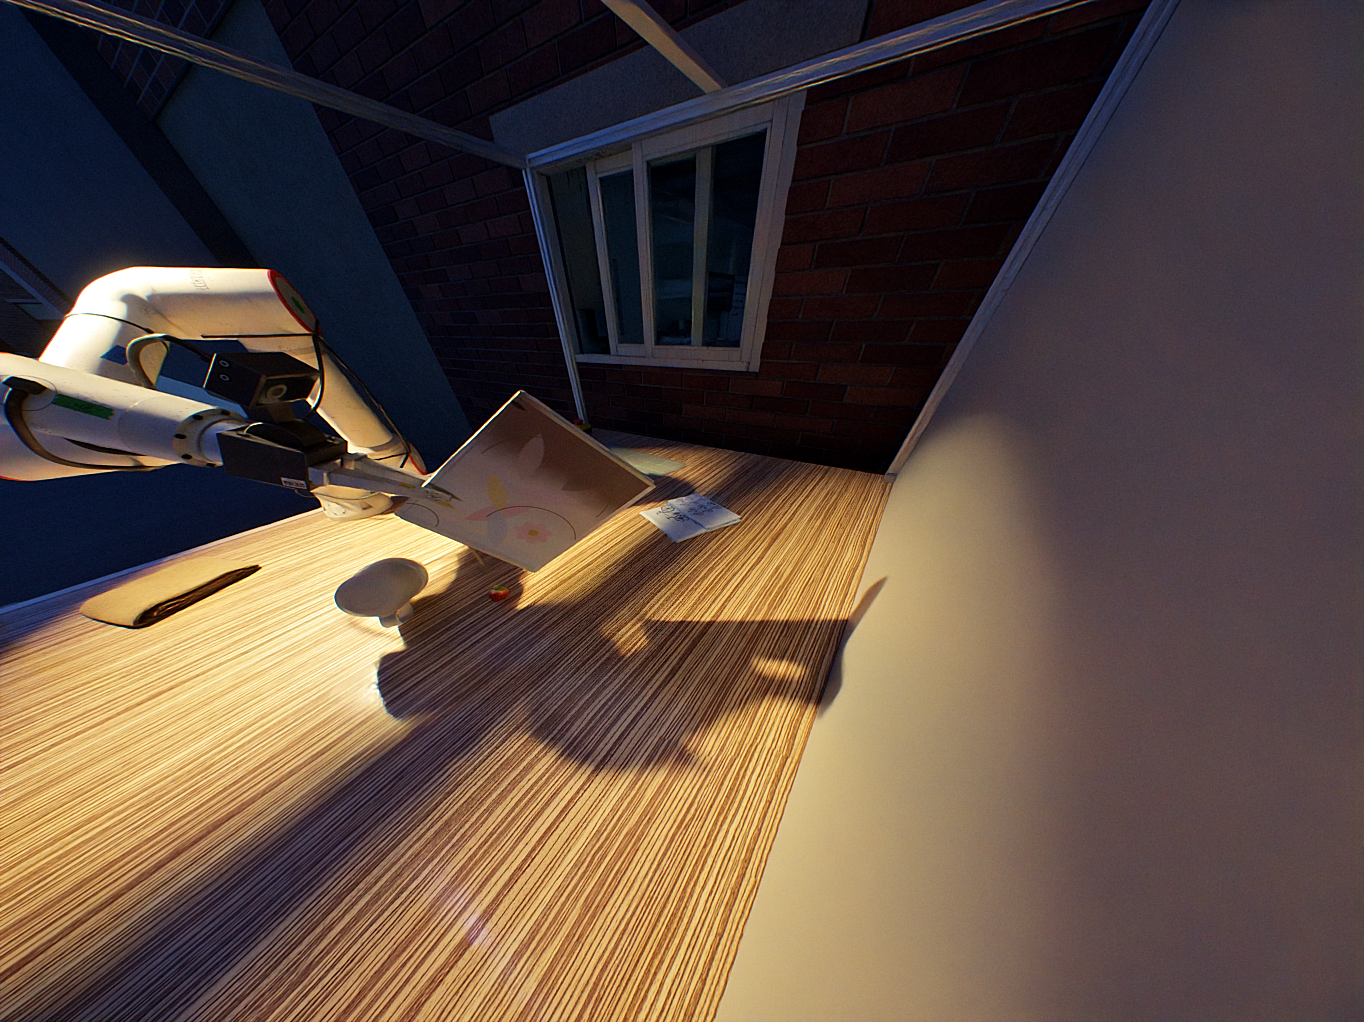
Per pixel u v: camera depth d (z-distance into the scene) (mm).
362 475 361
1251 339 102
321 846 338
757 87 678
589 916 295
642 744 413
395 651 537
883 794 178
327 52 1298
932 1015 94
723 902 301
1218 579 79
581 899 304
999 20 516
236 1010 258
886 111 755
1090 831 79
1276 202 119
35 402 274
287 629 580
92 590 676
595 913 297
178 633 577
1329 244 93
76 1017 257
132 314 478
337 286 2309
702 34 812
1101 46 600
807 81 640
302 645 550
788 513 882
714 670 497
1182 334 132
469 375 2195
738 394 1361
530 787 378
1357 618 57
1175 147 228
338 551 775
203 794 378
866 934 137
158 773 397
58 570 1908
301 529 861
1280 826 54
